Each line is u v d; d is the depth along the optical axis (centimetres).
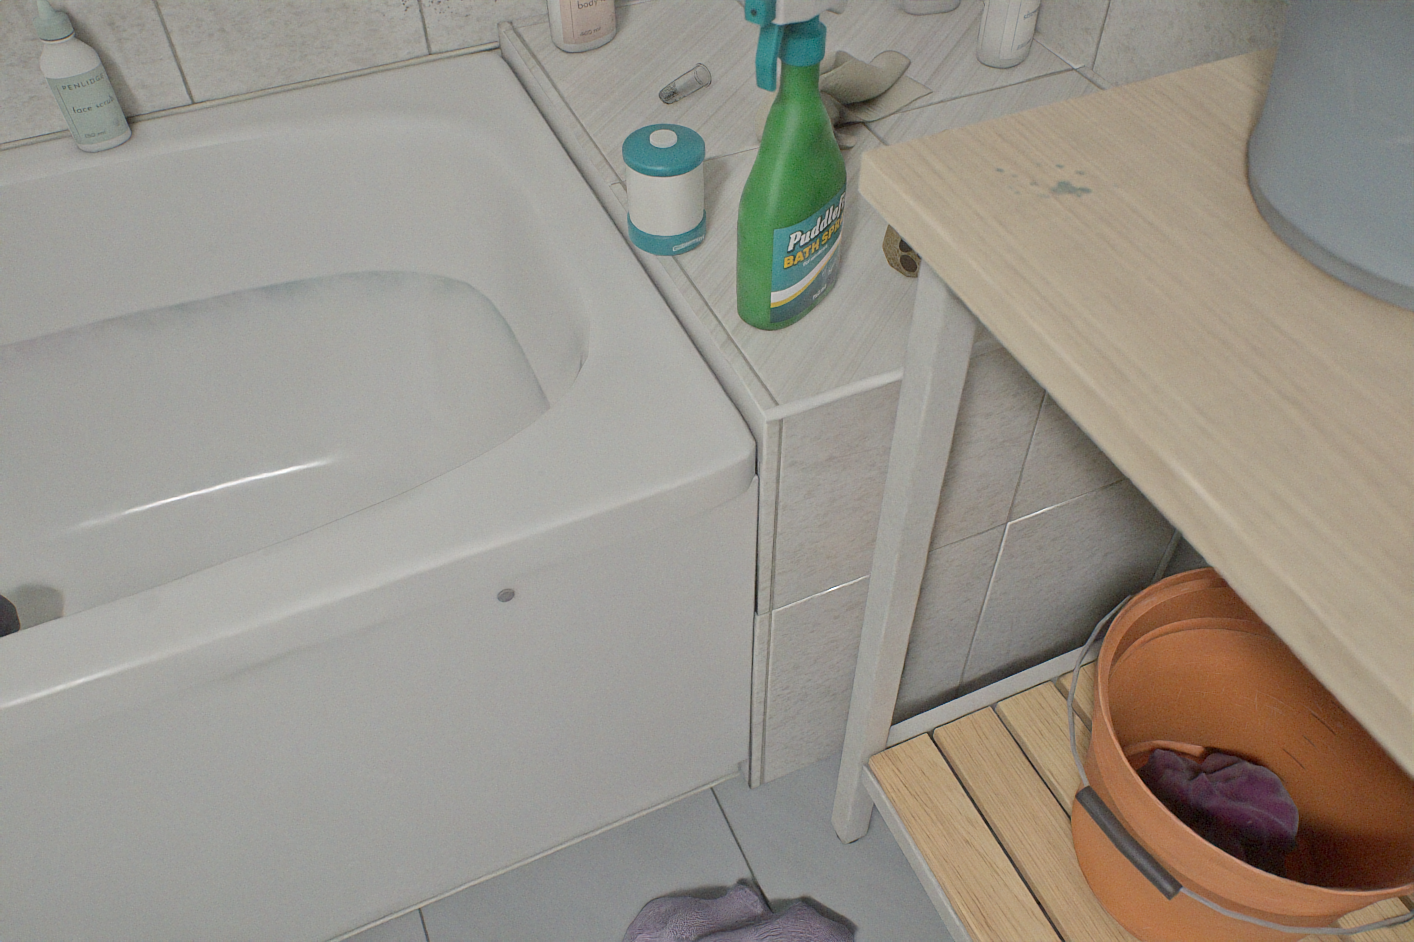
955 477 98.5
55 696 70.2
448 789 99.2
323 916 105.4
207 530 134.2
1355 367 50.7
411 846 103.3
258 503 136.7
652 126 92.2
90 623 73.3
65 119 109.2
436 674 87.1
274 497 137.2
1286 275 55.2
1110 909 94.3
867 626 93.4
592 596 88.5
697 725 110.0
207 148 113.8
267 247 122.5
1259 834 92.4
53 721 71.6
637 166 89.4
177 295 122.7
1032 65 117.4
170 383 128.9
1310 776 97.2
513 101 118.0
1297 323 52.7
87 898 88.2
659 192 90.7
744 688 108.8
